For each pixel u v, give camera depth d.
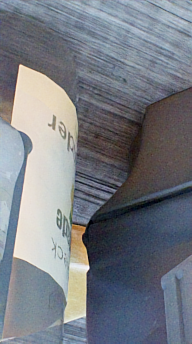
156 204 0.266
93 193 0.358
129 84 0.298
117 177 0.347
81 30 0.276
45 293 0.251
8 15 0.266
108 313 0.256
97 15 0.270
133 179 0.283
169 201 0.263
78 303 0.388
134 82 0.297
